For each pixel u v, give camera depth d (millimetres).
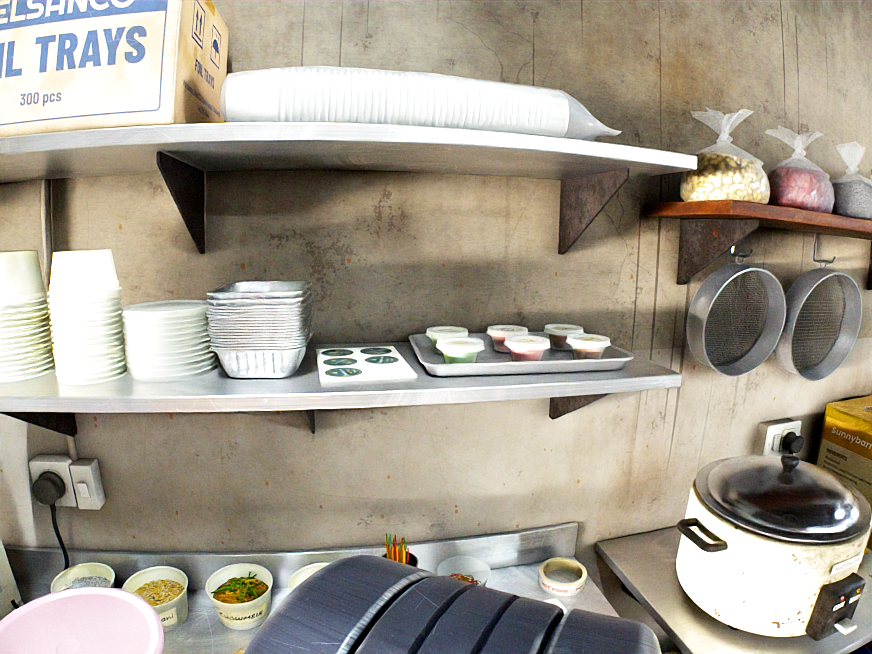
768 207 701
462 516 945
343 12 738
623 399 978
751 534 682
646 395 989
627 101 871
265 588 810
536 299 898
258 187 762
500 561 968
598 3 825
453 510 938
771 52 923
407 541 929
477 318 880
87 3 442
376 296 835
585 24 827
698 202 756
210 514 835
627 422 990
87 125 470
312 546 889
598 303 927
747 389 1053
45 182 662
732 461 858
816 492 703
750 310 1016
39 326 576
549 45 821
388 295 839
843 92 987
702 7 870
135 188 716
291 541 878
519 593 892
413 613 91
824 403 1131
